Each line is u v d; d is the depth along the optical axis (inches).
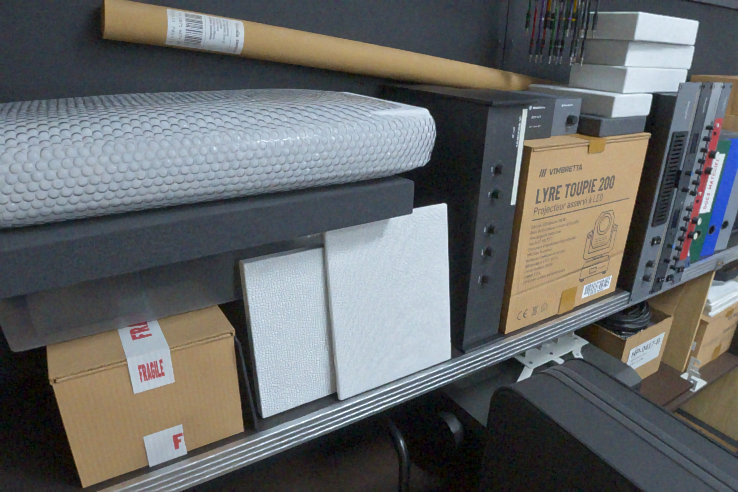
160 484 24.89
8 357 30.31
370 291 29.92
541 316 39.52
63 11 26.01
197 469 25.76
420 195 36.44
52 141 18.39
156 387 23.96
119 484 24.05
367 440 48.43
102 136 19.21
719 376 58.89
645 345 53.05
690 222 46.11
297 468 44.97
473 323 35.37
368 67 34.71
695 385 55.64
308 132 23.81
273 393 28.57
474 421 41.43
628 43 36.35
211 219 21.86
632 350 51.67
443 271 32.68
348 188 26.03
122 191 20.55
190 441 26.04
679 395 53.97
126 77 28.76
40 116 19.37
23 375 31.15
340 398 30.23
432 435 44.60
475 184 31.45
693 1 55.82
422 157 27.65
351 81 36.56
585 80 39.48
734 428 88.80
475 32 40.95
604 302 42.76
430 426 44.60
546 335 39.29
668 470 24.85
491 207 32.32
